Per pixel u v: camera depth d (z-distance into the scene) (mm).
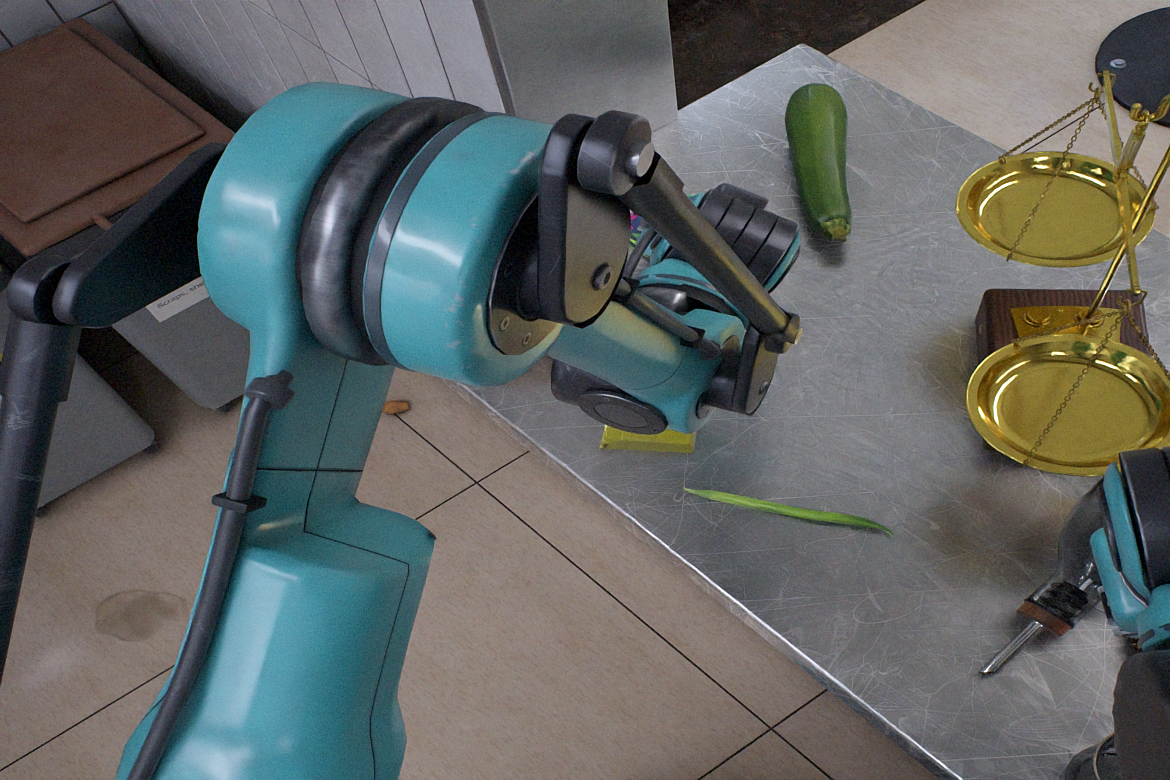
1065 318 985
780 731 1797
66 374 389
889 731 885
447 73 1114
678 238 411
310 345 397
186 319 1872
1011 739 862
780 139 1181
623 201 359
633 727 1819
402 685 1885
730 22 2603
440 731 1842
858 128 1180
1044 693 877
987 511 956
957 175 1138
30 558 2060
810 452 997
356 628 415
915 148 1160
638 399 674
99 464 2030
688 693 1840
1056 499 956
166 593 2003
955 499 964
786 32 2573
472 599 1951
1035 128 2372
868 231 1112
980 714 873
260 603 408
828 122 1123
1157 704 409
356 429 448
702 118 1204
